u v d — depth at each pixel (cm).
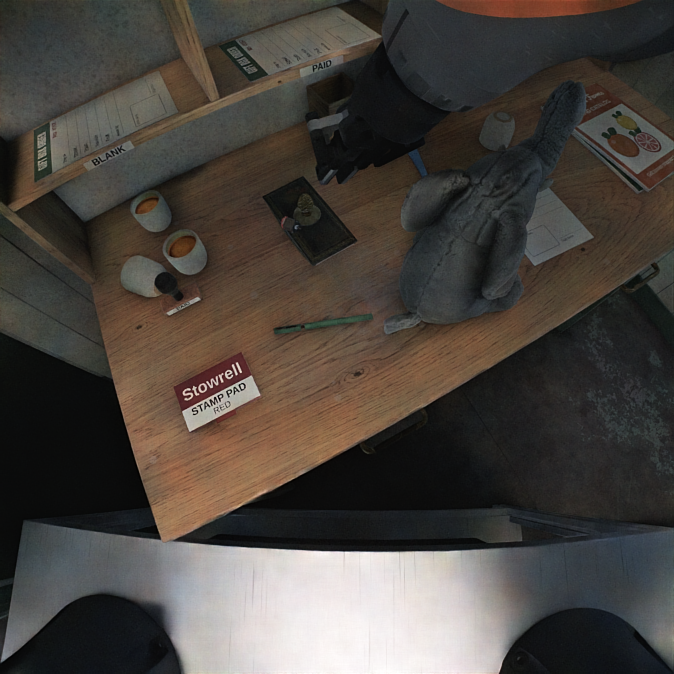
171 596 43.9
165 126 42.4
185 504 43.6
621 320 125.5
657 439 108.0
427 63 18.8
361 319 50.3
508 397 118.9
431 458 113.8
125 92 46.0
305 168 63.6
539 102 67.2
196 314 53.8
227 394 47.1
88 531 47.8
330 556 44.7
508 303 45.9
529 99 67.7
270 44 47.2
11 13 33.8
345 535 94.2
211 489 44.1
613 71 93.4
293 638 41.1
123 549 46.6
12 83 39.6
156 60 47.1
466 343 48.6
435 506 108.2
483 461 111.9
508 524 91.3
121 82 47.2
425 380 47.2
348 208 59.1
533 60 16.3
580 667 30.5
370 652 39.8
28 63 38.8
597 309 128.1
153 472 45.4
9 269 62.4
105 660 33.8
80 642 34.4
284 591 43.4
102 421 100.4
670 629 36.5
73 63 41.7
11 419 66.6
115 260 59.4
